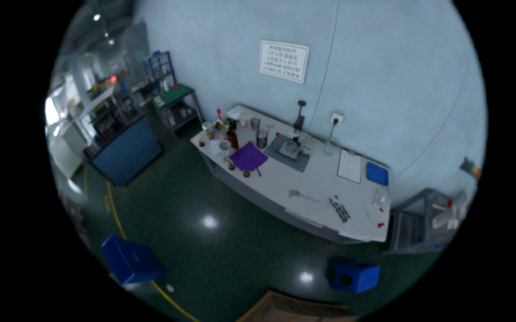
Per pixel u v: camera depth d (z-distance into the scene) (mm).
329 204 667
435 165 452
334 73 780
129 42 1803
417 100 474
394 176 827
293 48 831
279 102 1190
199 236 965
